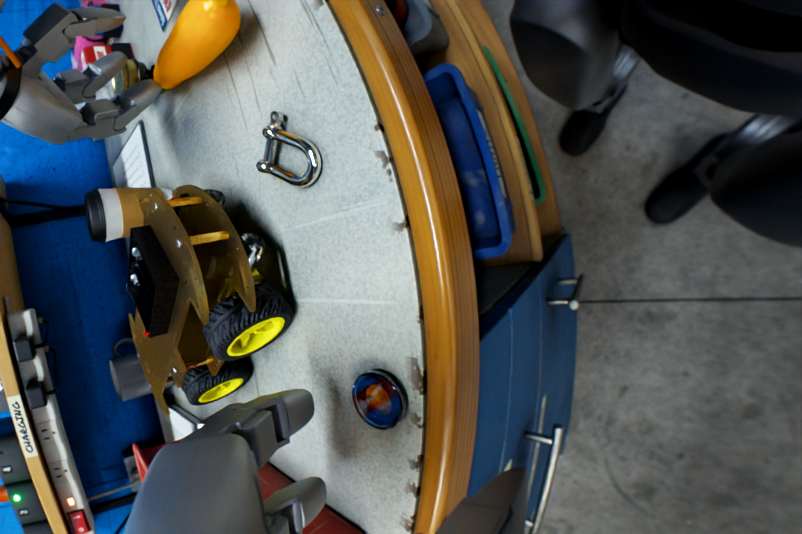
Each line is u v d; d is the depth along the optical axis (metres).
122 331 0.688
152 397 0.696
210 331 0.216
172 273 0.210
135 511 0.069
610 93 0.163
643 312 0.252
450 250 0.113
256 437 0.118
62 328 0.653
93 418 0.656
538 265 0.257
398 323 0.140
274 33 0.173
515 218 0.286
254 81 0.207
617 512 0.238
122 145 0.565
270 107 0.200
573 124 0.330
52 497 0.357
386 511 0.147
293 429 0.146
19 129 0.215
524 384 0.199
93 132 0.259
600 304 0.343
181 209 0.268
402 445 0.139
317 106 0.162
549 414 0.259
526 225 0.272
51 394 0.387
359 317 0.166
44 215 0.651
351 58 0.130
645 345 0.246
